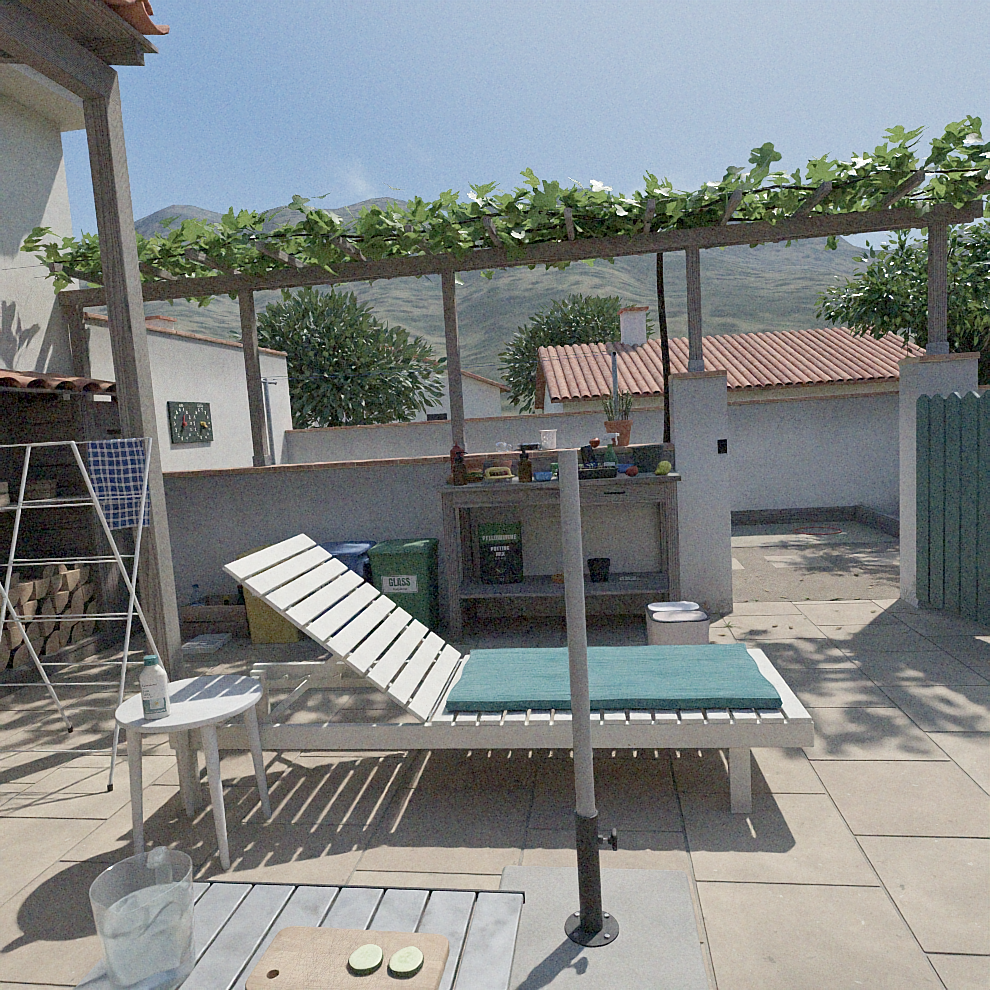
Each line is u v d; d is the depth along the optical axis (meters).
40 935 1.812
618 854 1.996
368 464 4.510
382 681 2.251
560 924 1.642
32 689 3.697
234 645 4.259
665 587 3.904
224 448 6.735
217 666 3.882
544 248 4.261
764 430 7.318
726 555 4.251
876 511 6.740
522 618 4.449
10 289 4.356
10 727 3.203
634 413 7.482
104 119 2.852
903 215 3.968
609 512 4.350
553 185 3.725
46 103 4.510
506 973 0.918
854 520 7.256
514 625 4.307
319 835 2.185
